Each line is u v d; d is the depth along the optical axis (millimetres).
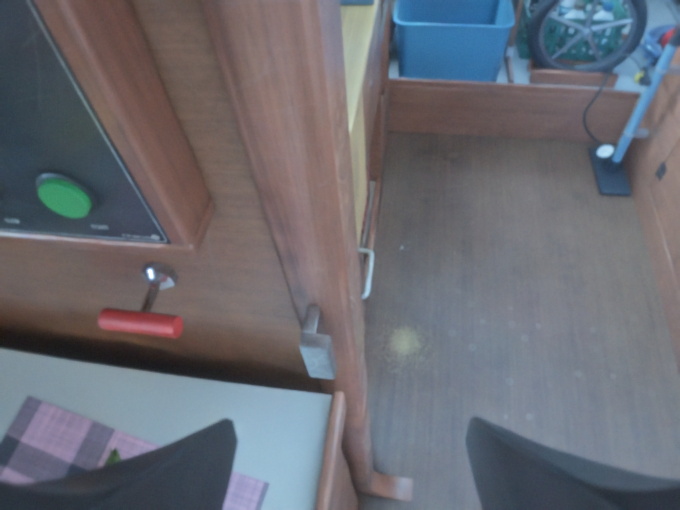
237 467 427
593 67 1674
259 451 435
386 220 1679
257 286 364
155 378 482
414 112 1854
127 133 190
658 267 1459
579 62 1709
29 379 489
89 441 445
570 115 1756
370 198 1638
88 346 548
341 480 679
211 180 269
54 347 574
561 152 1822
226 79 198
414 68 1747
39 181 222
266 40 178
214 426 125
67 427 454
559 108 1739
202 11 183
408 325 1440
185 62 204
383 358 1384
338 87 225
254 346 467
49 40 157
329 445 417
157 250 263
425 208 1700
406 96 1797
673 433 1199
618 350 1346
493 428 120
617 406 1254
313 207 257
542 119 1791
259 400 463
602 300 1444
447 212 1683
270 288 364
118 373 488
